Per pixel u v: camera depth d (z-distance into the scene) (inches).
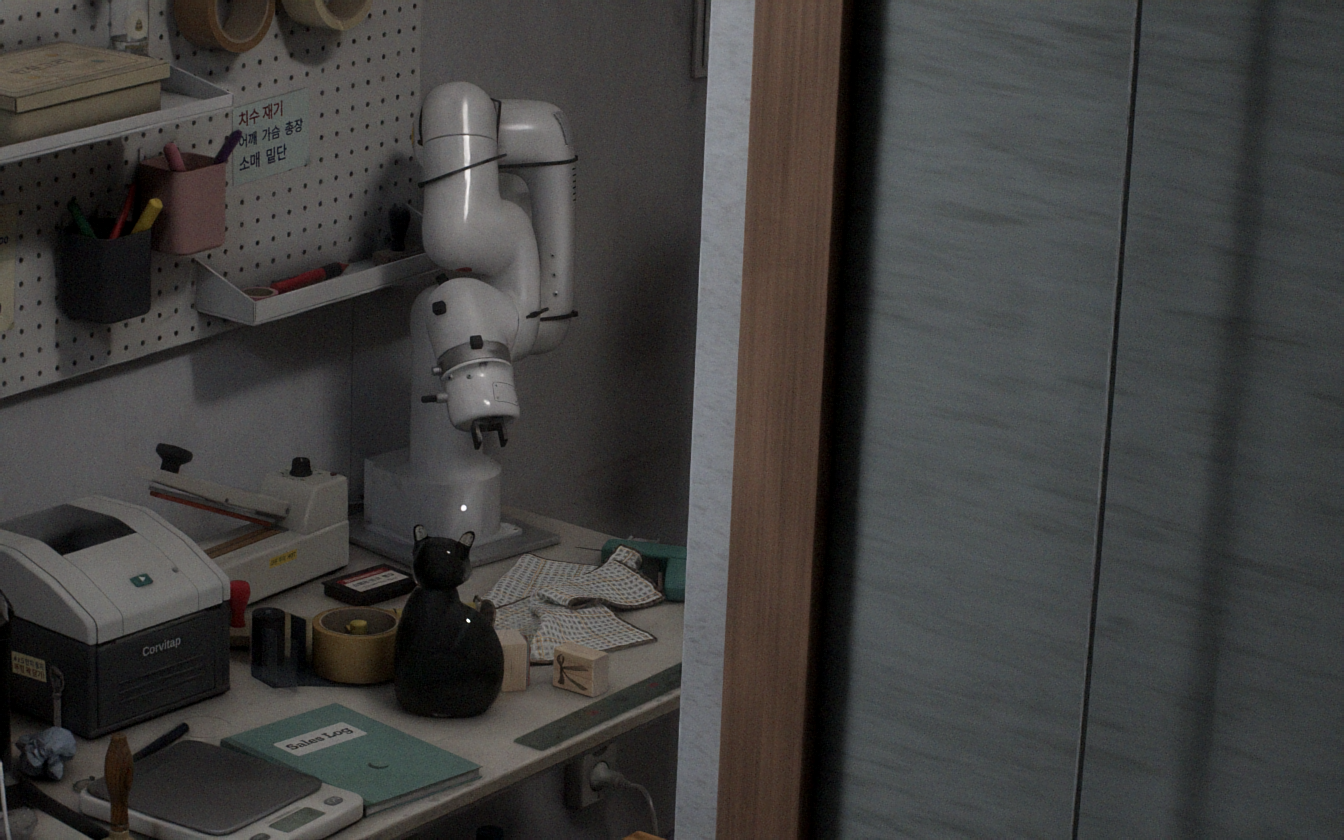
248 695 149.39
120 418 158.09
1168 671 66.68
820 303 68.97
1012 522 68.01
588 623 157.79
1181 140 64.18
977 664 69.15
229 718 147.04
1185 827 67.17
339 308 168.02
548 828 189.47
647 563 163.94
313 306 160.14
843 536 70.36
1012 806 69.37
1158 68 64.14
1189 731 66.68
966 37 66.34
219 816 135.44
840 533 70.39
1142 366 65.64
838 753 71.54
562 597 158.14
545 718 148.46
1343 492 63.76
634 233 184.60
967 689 69.41
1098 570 66.04
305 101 161.98
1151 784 67.41
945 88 66.84
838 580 70.65
